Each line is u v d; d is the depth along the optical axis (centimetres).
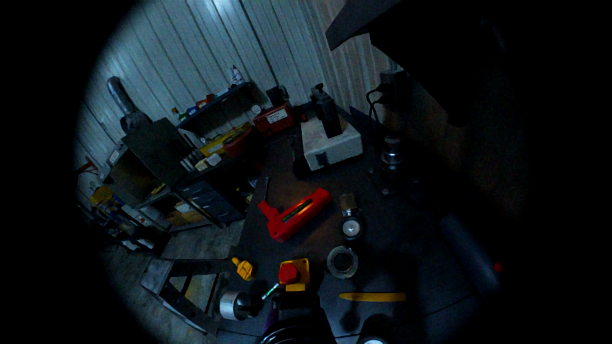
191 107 126.8
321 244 31.5
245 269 30.6
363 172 45.1
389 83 33.9
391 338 12.9
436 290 15.4
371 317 16.7
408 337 12.0
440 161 31.5
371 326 15.5
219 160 120.9
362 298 19.5
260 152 108.5
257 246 37.0
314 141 53.8
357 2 8.3
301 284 21.7
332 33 16.7
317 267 27.4
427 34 12.4
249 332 19.2
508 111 11.4
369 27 12.6
